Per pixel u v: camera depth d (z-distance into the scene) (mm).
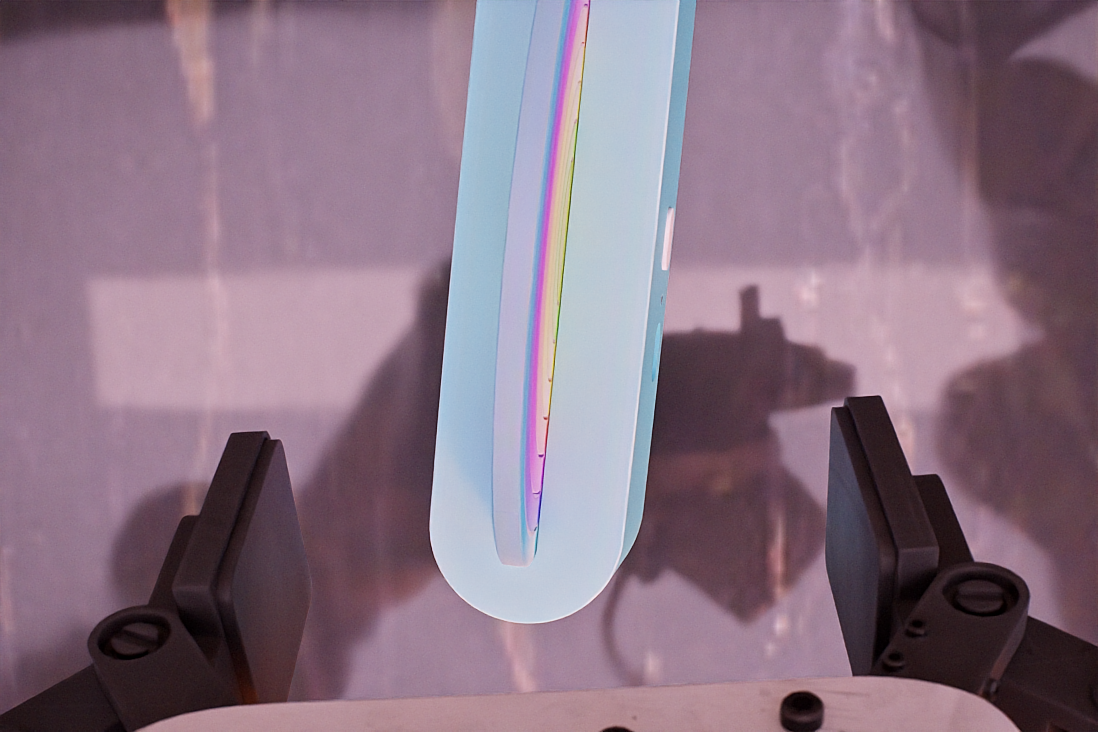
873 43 309
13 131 327
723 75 313
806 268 318
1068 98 307
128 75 323
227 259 328
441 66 317
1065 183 310
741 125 314
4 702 350
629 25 281
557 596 299
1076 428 318
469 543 299
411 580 336
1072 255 312
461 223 289
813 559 327
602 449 294
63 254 331
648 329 293
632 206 286
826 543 208
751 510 327
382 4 316
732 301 320
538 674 337
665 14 280
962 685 144
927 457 322
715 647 332
